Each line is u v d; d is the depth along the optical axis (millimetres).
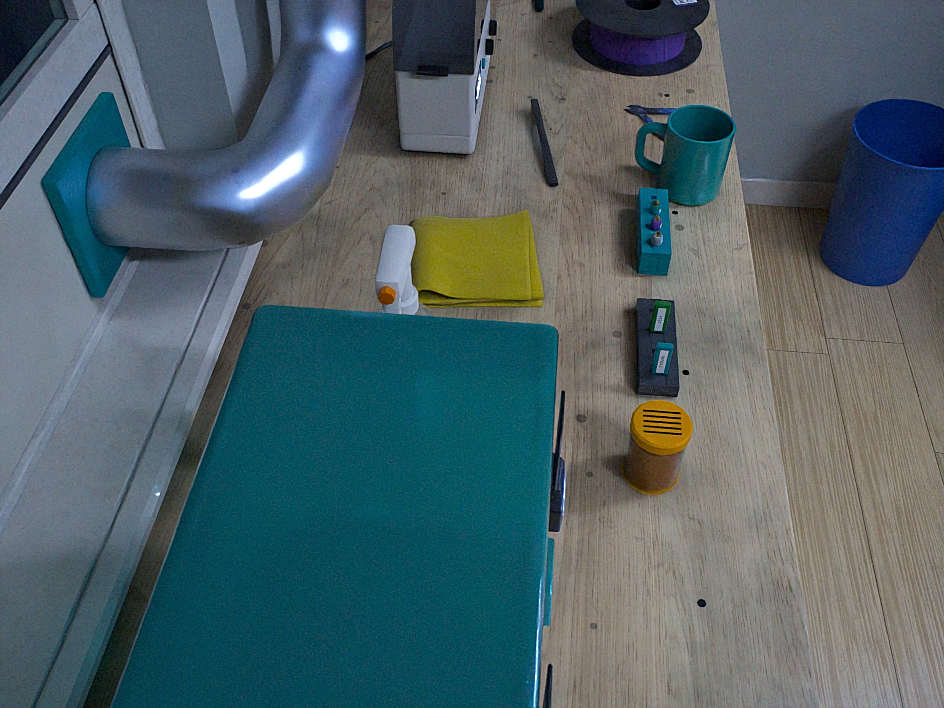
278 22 1181
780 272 2331
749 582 809
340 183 1191
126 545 791
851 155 2122
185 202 881
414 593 499
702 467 891
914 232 2152
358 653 476
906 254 2214
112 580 769
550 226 1132
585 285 1062
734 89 2273
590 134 1262
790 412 2030
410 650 477
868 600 1729
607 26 1327
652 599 799
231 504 537
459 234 1102
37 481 835
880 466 1932
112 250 951
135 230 900
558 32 1446
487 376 603
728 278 1069
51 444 863
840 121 2308
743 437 915
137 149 913
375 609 493
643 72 1360
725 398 949
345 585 502
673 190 1148
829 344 2165
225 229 900
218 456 559
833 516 1851
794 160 2407
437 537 522
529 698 459
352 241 1115
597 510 859
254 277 1073
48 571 774
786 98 2276
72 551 787
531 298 1039
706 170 1114
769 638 775
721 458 898
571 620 786
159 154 902
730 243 1110
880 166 2046
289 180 910
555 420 930
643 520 852
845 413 2027
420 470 553
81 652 727
